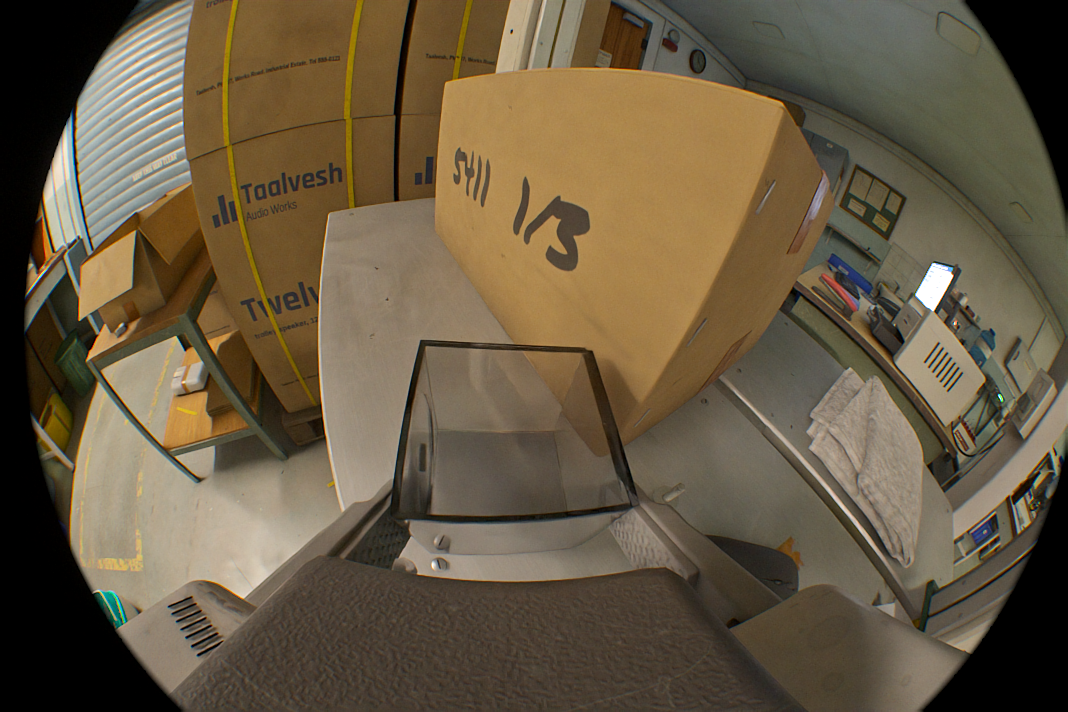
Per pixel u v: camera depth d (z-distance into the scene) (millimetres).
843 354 566
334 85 334
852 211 1998
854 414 219
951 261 1052
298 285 534
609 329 151
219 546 361
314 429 774
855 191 1888
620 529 97
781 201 95
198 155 217
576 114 128
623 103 104
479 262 269
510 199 198
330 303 236
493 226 229
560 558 129
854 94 1136
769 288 173
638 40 1624
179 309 301
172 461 354
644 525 77
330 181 455
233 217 347
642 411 152
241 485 549
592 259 149
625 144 112
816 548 131
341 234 339
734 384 260
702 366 177
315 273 548
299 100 309
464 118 236
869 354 497
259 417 591
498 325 260
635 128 104
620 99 104
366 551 58
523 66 317
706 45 1865
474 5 354
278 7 144
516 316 232
